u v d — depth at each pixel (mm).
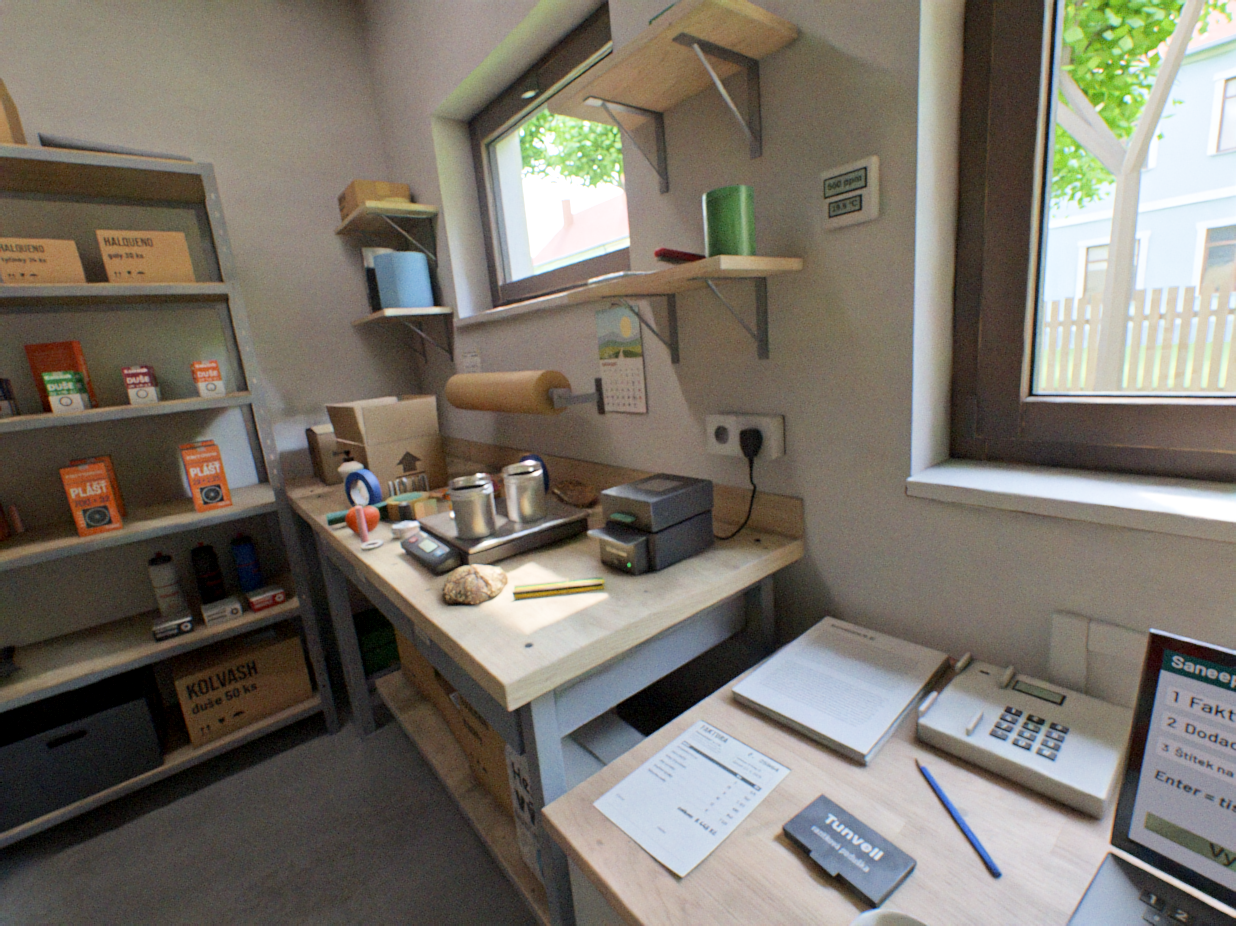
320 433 1974
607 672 911
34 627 1838
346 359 2342
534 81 1634
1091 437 813
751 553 1035
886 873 554
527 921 1306
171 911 1415
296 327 2215
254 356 1771
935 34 800
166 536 2029
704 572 971
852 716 770
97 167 1585
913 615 951
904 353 876
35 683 1572
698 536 1045
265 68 2064
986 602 856
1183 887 528
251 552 2071
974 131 863
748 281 1073
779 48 929
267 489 2054
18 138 1535
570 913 862
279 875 1488
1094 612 753
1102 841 580
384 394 2453
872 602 1006
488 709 888
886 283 876
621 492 1028
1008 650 846
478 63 1648
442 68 1819
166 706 2076
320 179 2213
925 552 914
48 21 1714
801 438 1052
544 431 1782
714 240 930
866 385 934
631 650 884
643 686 968
